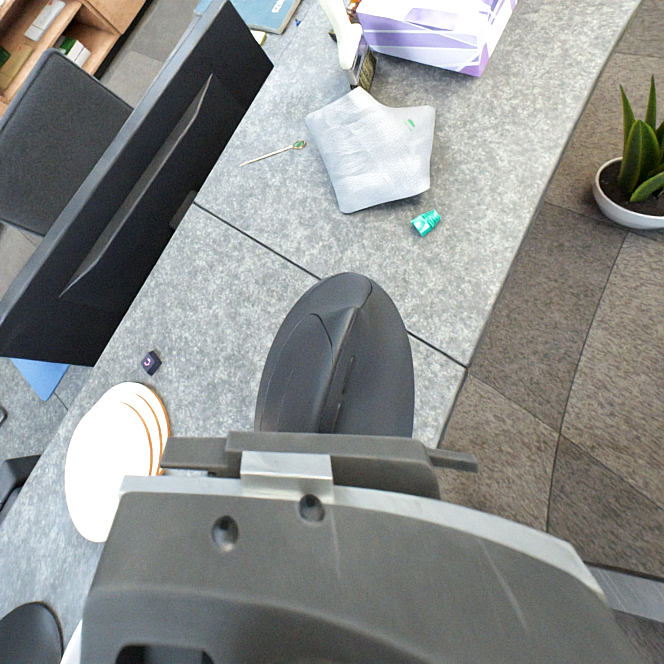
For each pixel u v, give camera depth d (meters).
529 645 0.104
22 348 0.590
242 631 0.106
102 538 0.455
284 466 0.125
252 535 0.115
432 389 0.405
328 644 0.104
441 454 0.131
